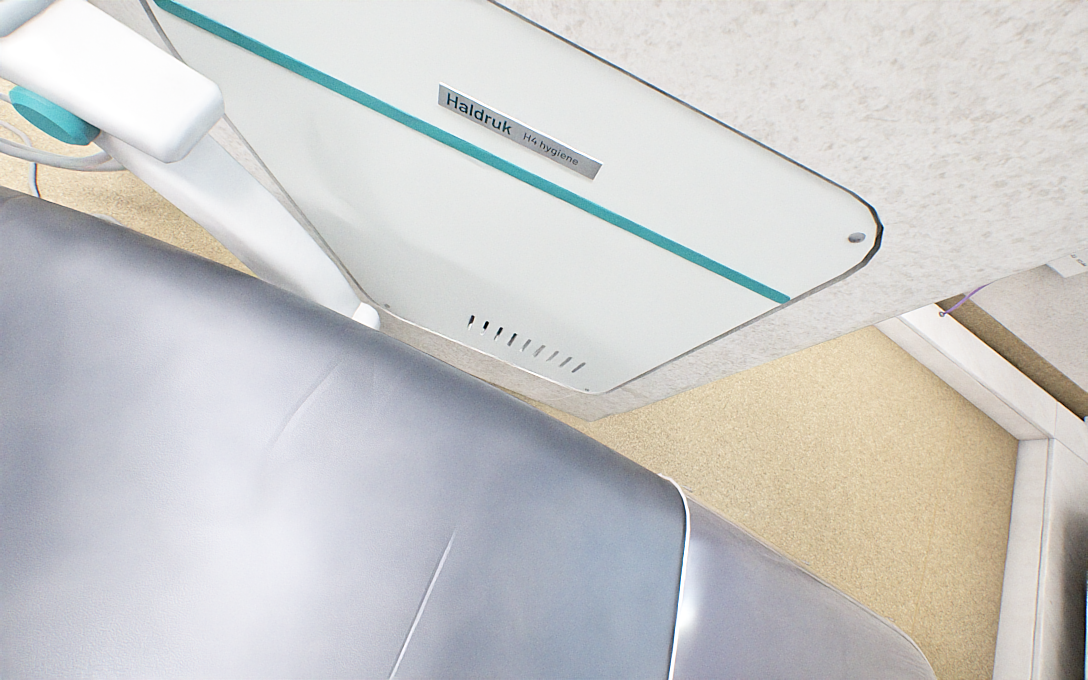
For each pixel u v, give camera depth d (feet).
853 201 0.736
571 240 1.072
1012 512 3.145
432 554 0.760
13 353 0.689
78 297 0.726
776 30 0.552
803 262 0.894
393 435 0.801
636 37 0.611
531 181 0.931
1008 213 0.664
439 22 0.689
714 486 2.578
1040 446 3.271
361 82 0.845
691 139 0.730
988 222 0.686
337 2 0.714
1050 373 3.298
